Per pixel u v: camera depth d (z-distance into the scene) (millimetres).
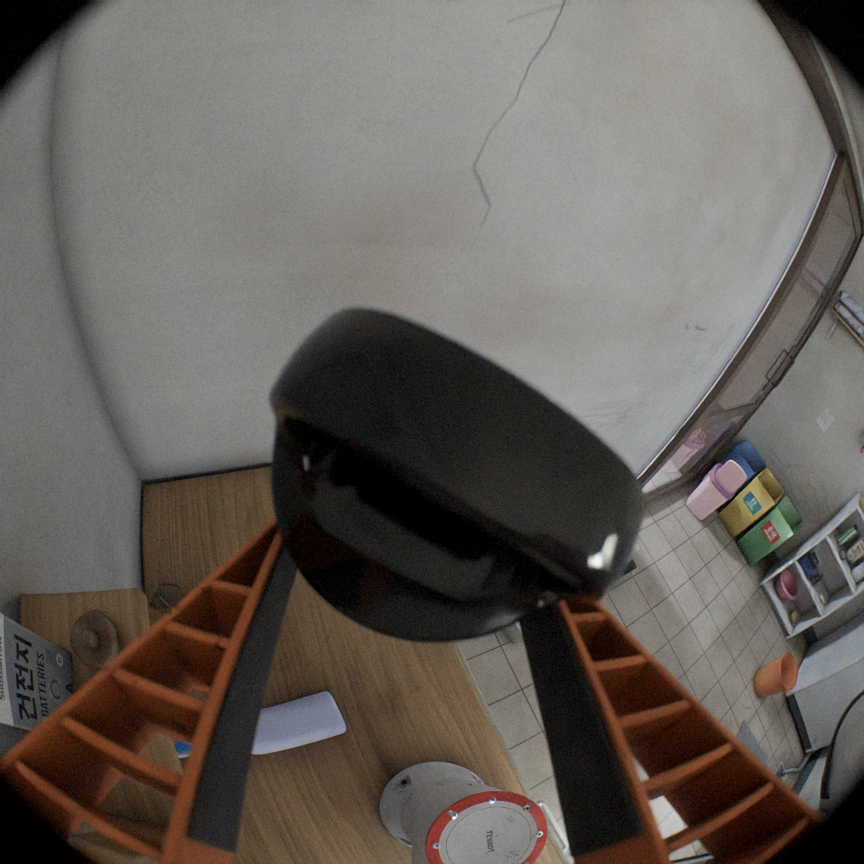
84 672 145
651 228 580
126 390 440
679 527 1960
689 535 1934
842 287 1193
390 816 303
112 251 301
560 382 846
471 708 466
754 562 1821
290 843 262
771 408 1874
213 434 577
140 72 165
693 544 1893
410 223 448
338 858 262
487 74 310
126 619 185
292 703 358
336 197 386
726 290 827
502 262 546
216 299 418
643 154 447
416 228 457
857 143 405
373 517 62
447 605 61
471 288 565
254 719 51
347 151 346
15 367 194
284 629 488
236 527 574
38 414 239
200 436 567
